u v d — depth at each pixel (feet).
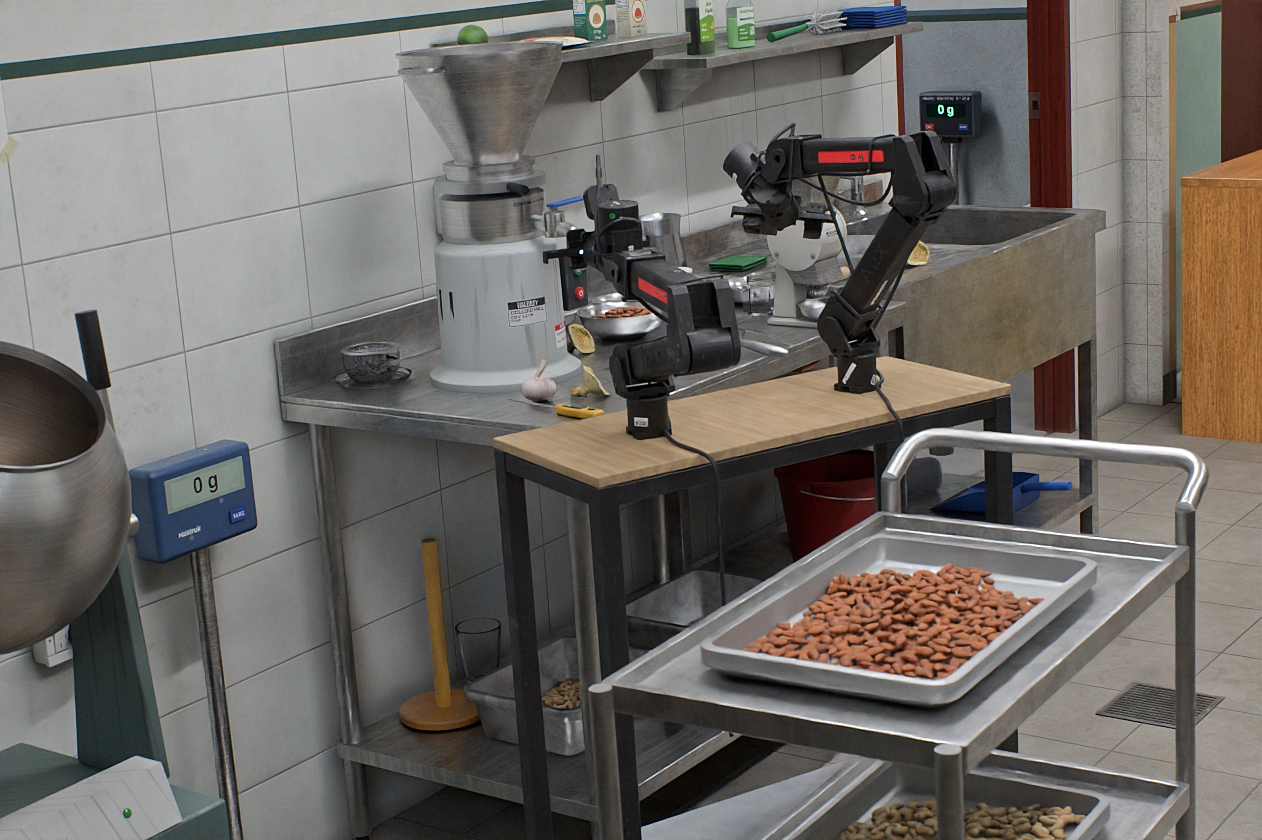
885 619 7.505
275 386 11.847
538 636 14.080
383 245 12.478
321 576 12.295
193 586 11.470
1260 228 19.733
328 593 12.139
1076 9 20.256
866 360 10.469
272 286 11.758
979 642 7.260
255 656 11.909
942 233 16.932
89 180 10.635
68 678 10.812
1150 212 21.478
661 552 14.850
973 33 24.787
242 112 11.453
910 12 25.215
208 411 11.445
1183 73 22.671
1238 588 16.161
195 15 11.118
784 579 8.102
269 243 11.709
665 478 9.452
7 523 8.133
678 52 14.773
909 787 8.634
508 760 11.959
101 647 9.621
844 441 9.969
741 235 15.600
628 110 14.384
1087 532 16.770
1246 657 14.729
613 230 9.849
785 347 12.249
